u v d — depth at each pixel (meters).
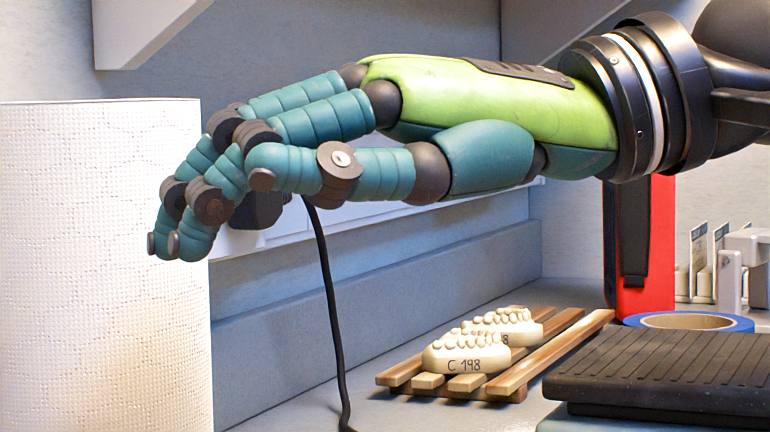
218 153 0.421
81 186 0.501
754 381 0.558
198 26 0.823
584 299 1.338
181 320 0.532
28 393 0.509
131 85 0.754
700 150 0.459
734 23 0.466
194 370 0.542
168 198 0.421
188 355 0.537
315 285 0.989
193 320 0.540
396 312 1.093
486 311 1.277
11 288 0.506
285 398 0.903
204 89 0.831
